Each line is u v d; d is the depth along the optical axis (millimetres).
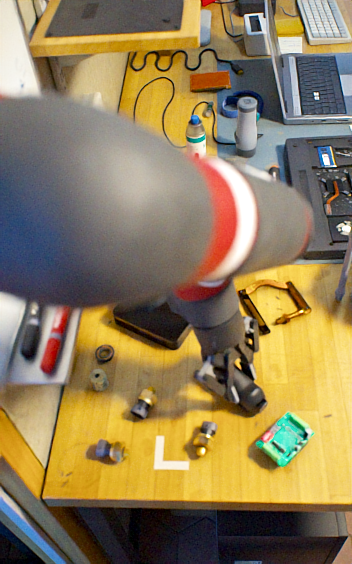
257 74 1500
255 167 1249
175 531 1526
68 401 904
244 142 1237
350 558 1443
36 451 802
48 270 232
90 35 754
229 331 749
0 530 1042
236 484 795
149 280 263
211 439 818
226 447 832
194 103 1439
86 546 1075
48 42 752
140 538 1519
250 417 860
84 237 226
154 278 265
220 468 812
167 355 945
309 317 973
